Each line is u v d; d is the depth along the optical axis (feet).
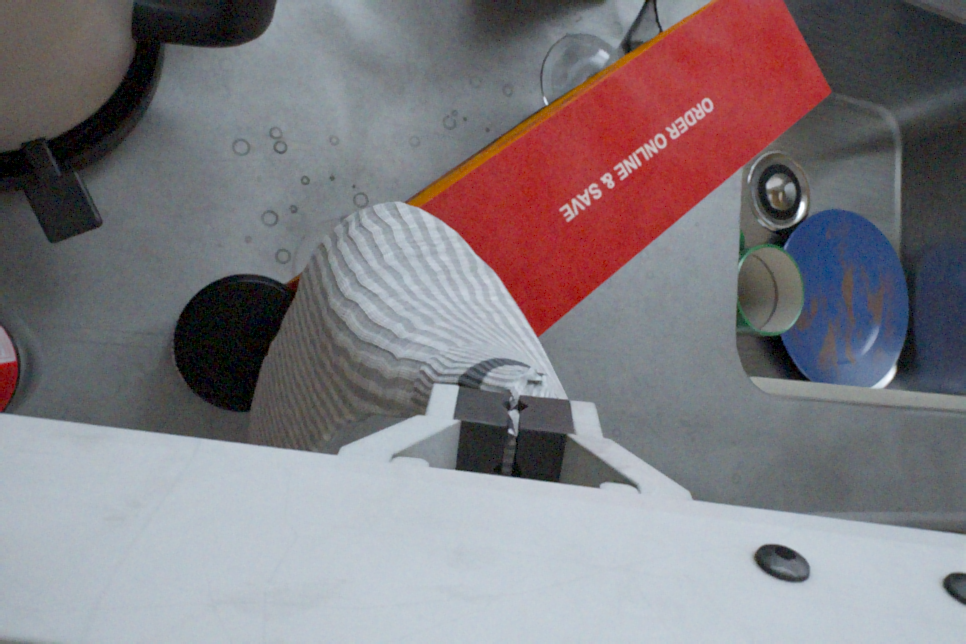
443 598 0.242
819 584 0.271
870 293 2.811
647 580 0.262
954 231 2.717
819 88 1.081
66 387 1.294
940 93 2.741
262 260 1.437
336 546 0.260
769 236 2.648
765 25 1.047
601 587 0.256
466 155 1.619
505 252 0.866
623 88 0.945
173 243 1.376
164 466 0.294
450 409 0.439
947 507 2.149
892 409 2.087
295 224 1.466
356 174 1.520
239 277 1.172
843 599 0.265
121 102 1.304
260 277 1.185
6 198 1.276
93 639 0.211
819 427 1.974
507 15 1.680
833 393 2.167
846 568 0.282
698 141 0.987
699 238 1.855
